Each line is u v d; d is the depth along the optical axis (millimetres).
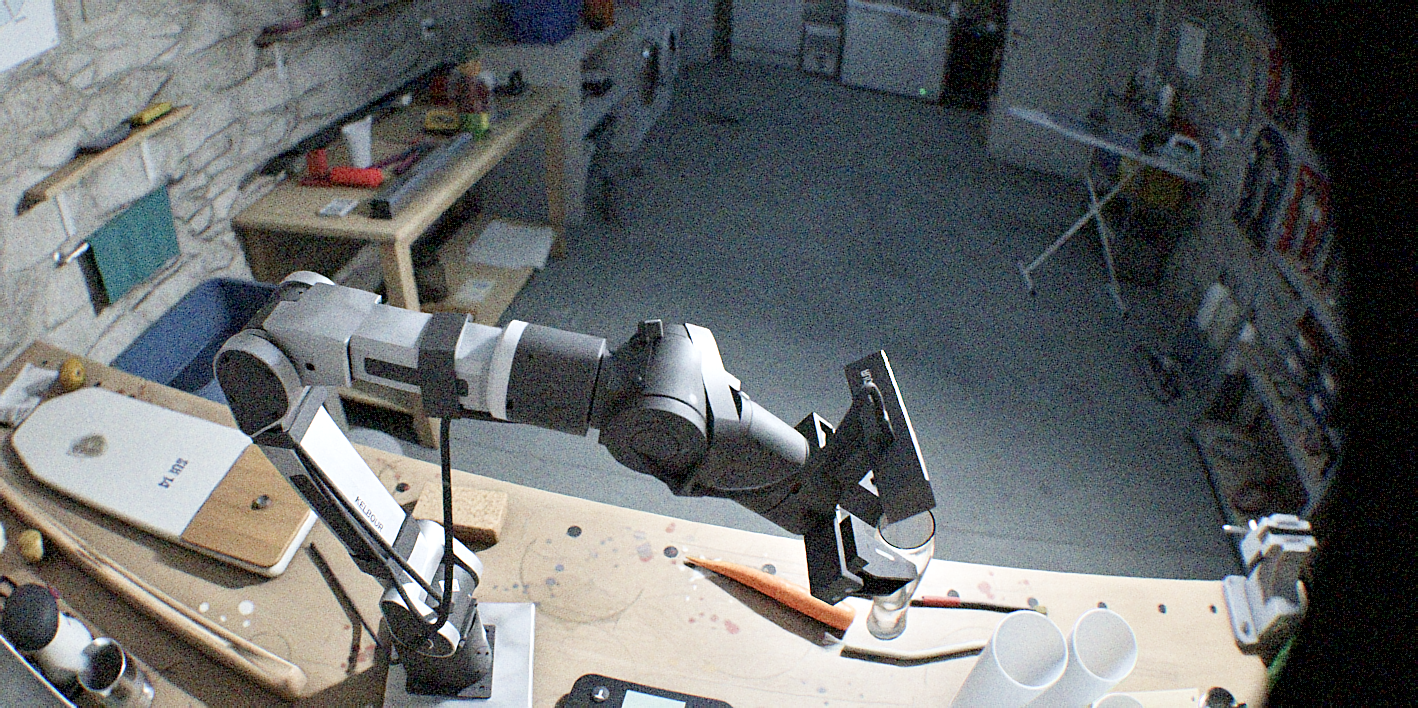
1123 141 2454
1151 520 1766
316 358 397
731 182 3907
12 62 962
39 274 1195
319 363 399
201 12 1504
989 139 4575
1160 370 2432
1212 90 2260
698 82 5747
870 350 2601
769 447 391
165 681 618
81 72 1176
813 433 473
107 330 1444
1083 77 3825
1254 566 597
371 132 2384
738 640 699
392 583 537
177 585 733
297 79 1999
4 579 686
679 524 837
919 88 5630
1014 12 3796
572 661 685
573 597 753
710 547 806
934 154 4487
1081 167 4259
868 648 665
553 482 2096
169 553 773
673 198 3719
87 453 883
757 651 686
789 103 5299
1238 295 2133
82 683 524
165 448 904
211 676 635
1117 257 3026
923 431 2221
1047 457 2071
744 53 6480
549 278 3053
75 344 1340
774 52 6377
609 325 2758
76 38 1125
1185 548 1635
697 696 629
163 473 862
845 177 4024
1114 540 1731
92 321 1388
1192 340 2349
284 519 799
